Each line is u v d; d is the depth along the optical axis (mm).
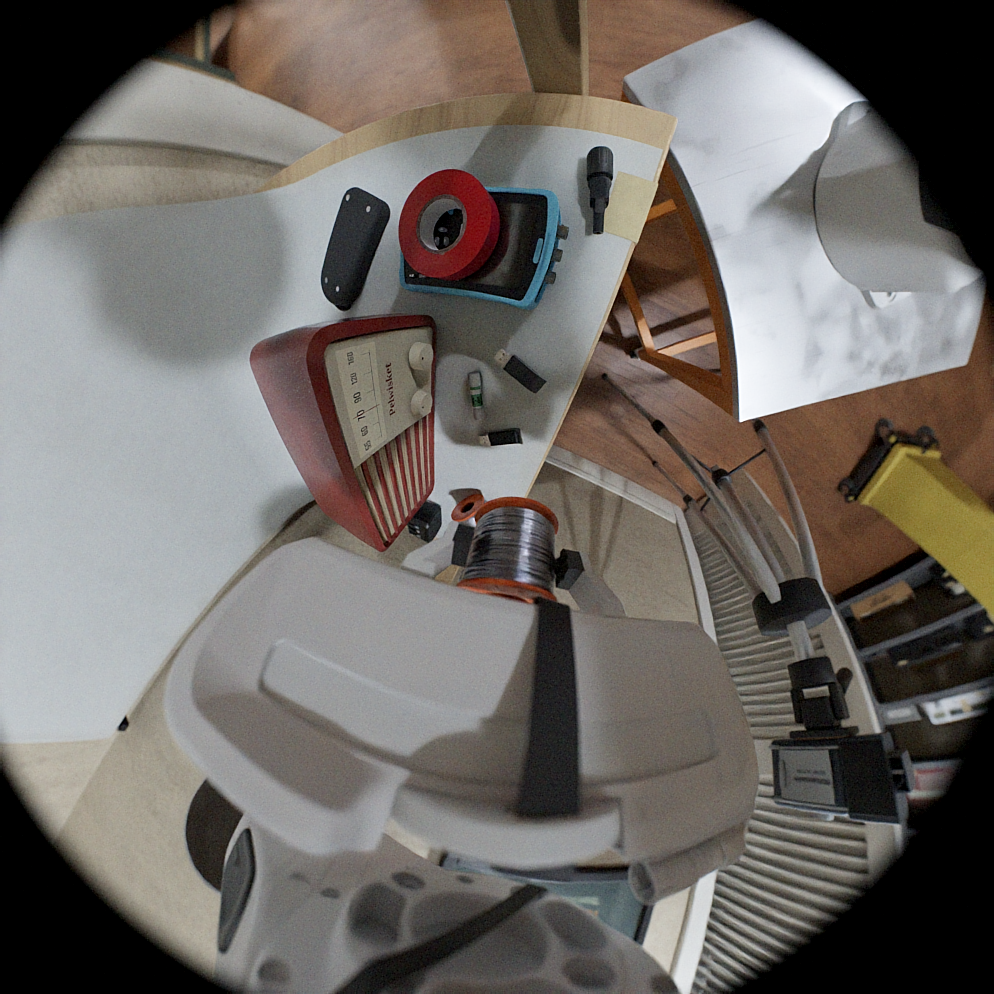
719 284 97
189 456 189
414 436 243
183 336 120
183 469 184
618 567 598
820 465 371
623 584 559
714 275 96
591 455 931
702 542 701
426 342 179
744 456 576
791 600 113
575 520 700
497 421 241
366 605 57
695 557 662
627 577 577
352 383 126
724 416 545
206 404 191
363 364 127
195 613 225
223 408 220
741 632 376
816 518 466
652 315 479
